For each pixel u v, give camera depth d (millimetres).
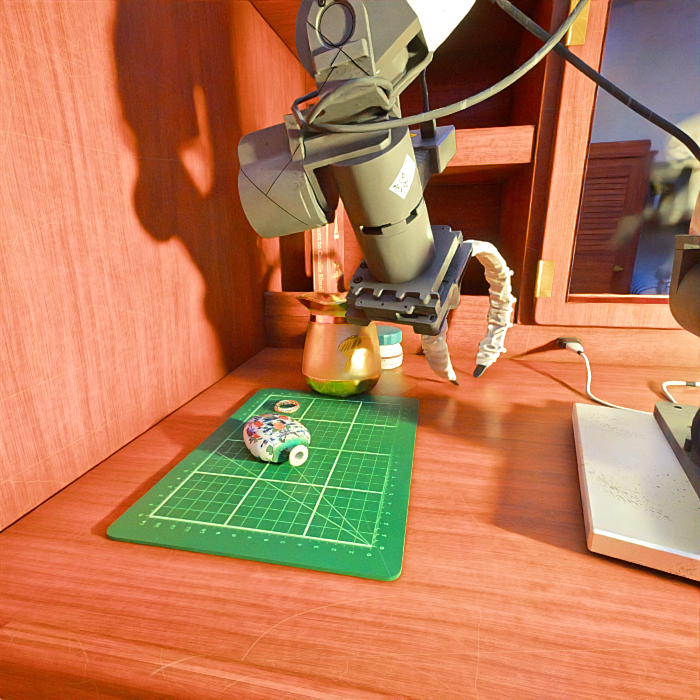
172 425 394
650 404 431
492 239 789
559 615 200
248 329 590
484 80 726
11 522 269
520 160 519
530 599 208
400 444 349
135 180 360
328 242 625
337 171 273
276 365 563
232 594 212
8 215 257
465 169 571
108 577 224
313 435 365
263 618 199
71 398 307
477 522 261
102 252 328
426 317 326
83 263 311
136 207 363
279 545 240
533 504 278
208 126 468
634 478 275
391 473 308
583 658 181
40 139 276
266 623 197
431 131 339
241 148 300
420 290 322
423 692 168
